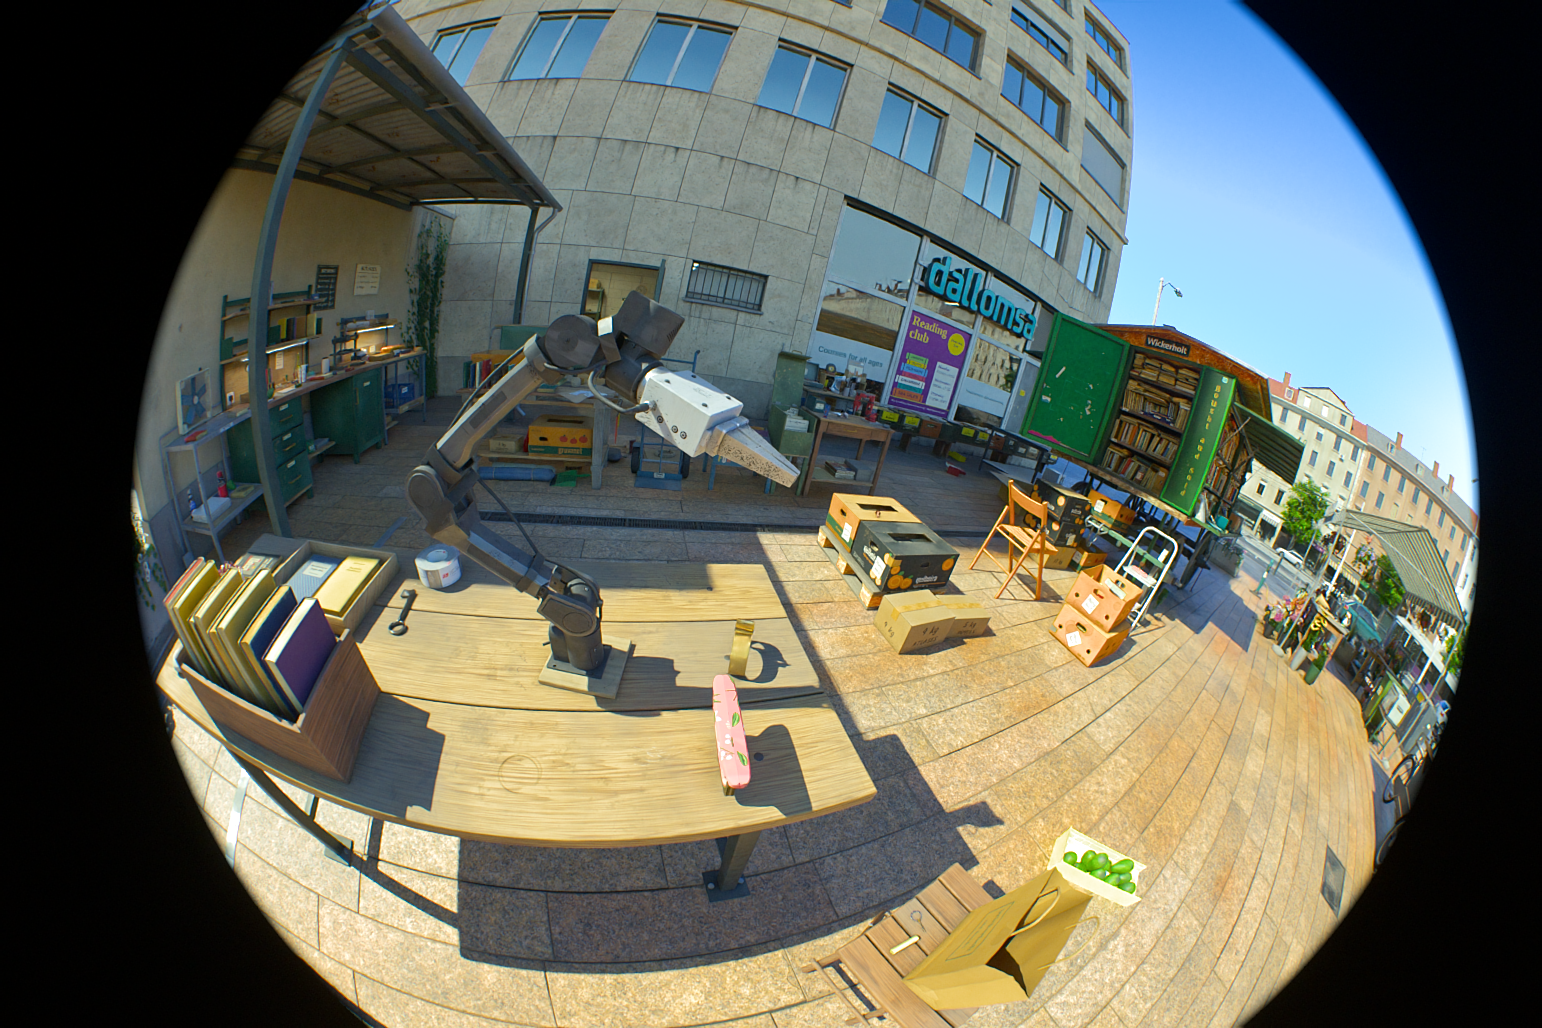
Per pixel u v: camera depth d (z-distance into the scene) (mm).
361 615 433
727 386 6025
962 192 5571
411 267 2682
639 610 756
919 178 5250
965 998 263
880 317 10243
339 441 1878
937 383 7631
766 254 5235
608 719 511
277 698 150
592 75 2818
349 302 1786
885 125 4712
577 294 4554
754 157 4398
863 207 5448
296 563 398
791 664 727
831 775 519
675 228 4606
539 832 315
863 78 4009
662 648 681
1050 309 7680
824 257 5533
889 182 5166
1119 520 3119
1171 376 2533
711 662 683
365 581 488
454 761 339
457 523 391
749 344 5831
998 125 4947
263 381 423
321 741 179
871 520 2485
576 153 3484
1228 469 2819
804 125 4305
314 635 231
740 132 4117
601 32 2417
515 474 2580
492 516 2121
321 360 1618
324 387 1613
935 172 5297
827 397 6135
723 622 792
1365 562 1377
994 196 5915
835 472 3832
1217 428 2107
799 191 4877
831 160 4735
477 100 2231
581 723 487
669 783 448
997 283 7088
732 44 3175
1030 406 3413
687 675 640
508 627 597
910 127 4782
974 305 6818
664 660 656
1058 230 6697
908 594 2129
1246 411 1863
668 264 4836
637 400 415
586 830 345
